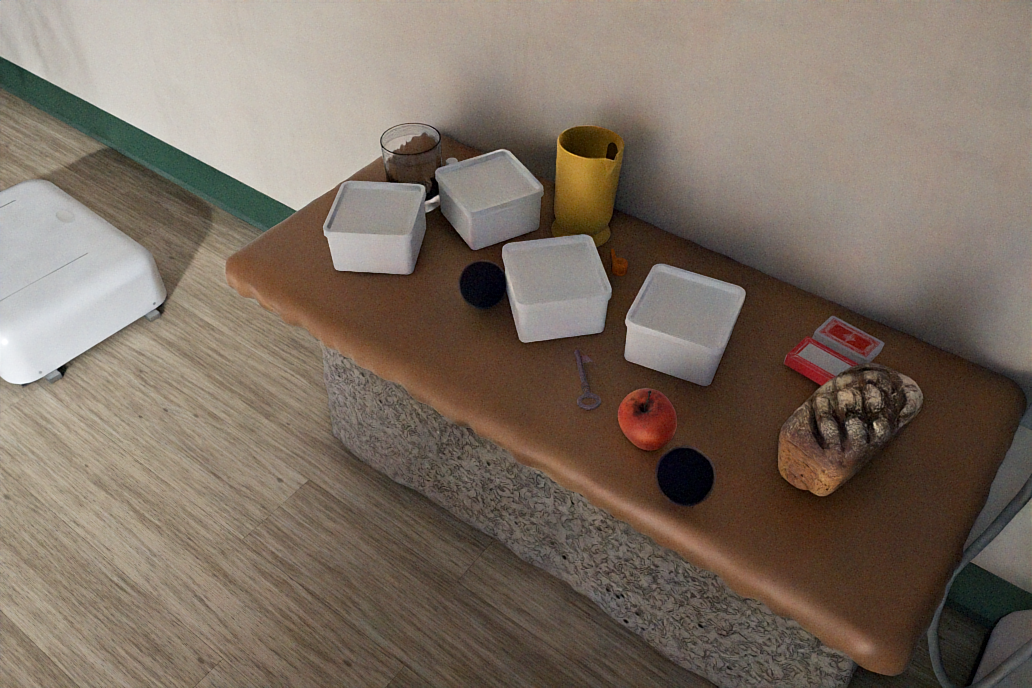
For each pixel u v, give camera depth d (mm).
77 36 2048
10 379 1664
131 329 1791
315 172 1776
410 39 1397
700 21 1078
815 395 933
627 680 1292
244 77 1735
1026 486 1010
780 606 885
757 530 920
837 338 1096
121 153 2229
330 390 1518
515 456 1025
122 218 2046
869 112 1016
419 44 1391
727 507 939
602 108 1245
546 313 1063
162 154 2124
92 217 1832
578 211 1189
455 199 1196
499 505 1389
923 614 863
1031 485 1005
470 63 1348
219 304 1845
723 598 1148
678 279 1088
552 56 1246
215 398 1664
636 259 1219
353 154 1664
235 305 1844
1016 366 1088
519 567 1420
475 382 1062
